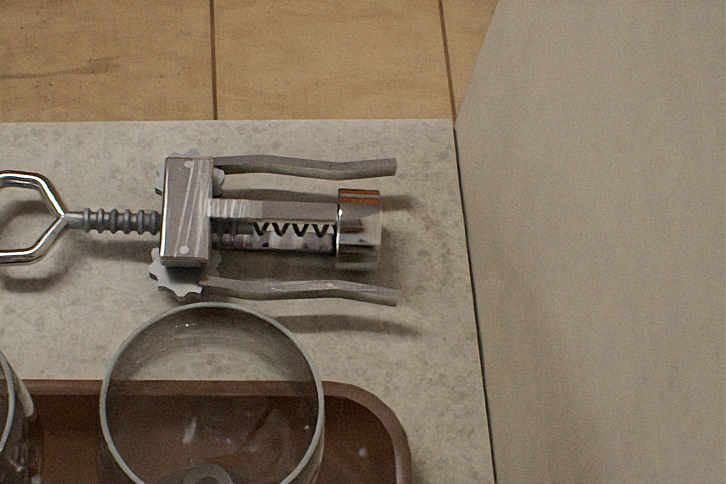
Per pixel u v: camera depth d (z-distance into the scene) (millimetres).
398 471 571
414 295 634
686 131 374
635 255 418
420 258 642
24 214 629
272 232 633
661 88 392
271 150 657
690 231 373
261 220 602
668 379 392
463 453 604
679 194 380
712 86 355
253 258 632
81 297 615
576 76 474
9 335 604
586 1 460
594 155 456
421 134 669
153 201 639
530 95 535
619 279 433
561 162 495
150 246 629
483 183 618
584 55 464
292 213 604
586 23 461
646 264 408
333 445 593
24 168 639
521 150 551
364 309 628
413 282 636
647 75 403
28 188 617
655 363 402
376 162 632
